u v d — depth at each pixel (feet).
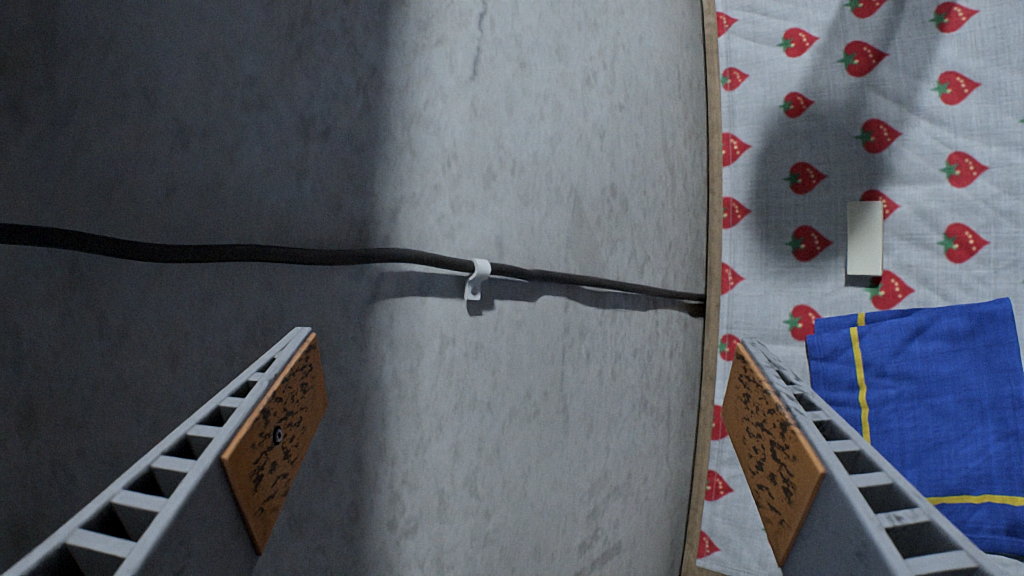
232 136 0.609
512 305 0.938
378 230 0.756
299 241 0.676
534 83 0.969
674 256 1.320
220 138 0.599
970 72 0.887
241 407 0.291
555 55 1.009
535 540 0.991
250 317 0.632
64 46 0.463
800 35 1.168
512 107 0.932
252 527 0.278
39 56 0.447
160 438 0.553
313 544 0.684
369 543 0.745
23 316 0.450
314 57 0.678
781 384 0.320
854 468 0.260
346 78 0.713
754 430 0.338
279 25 0.640
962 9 0.891
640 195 1.211
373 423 0.753
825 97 1.130
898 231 1.011
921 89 0.965
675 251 1.323
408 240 0.791
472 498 0.882
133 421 0.532
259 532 0.286
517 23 0.938
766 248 1.232
